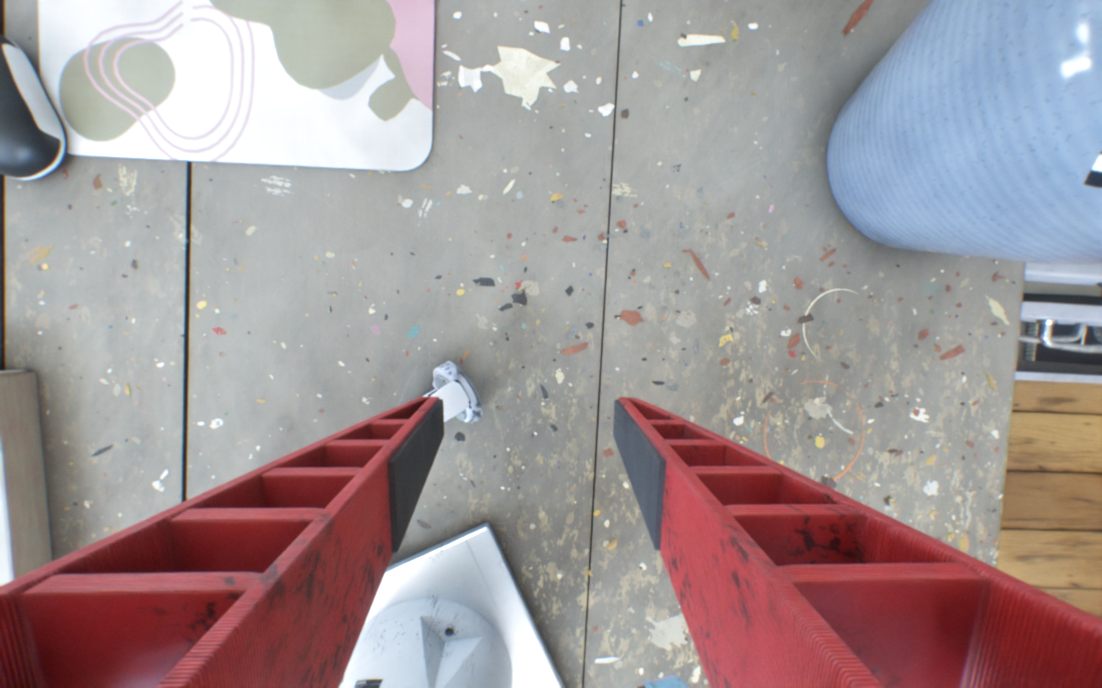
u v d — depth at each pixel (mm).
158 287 352
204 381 357
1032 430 1232
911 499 401
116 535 52
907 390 396
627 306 376
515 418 375
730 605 54
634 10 365
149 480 358
